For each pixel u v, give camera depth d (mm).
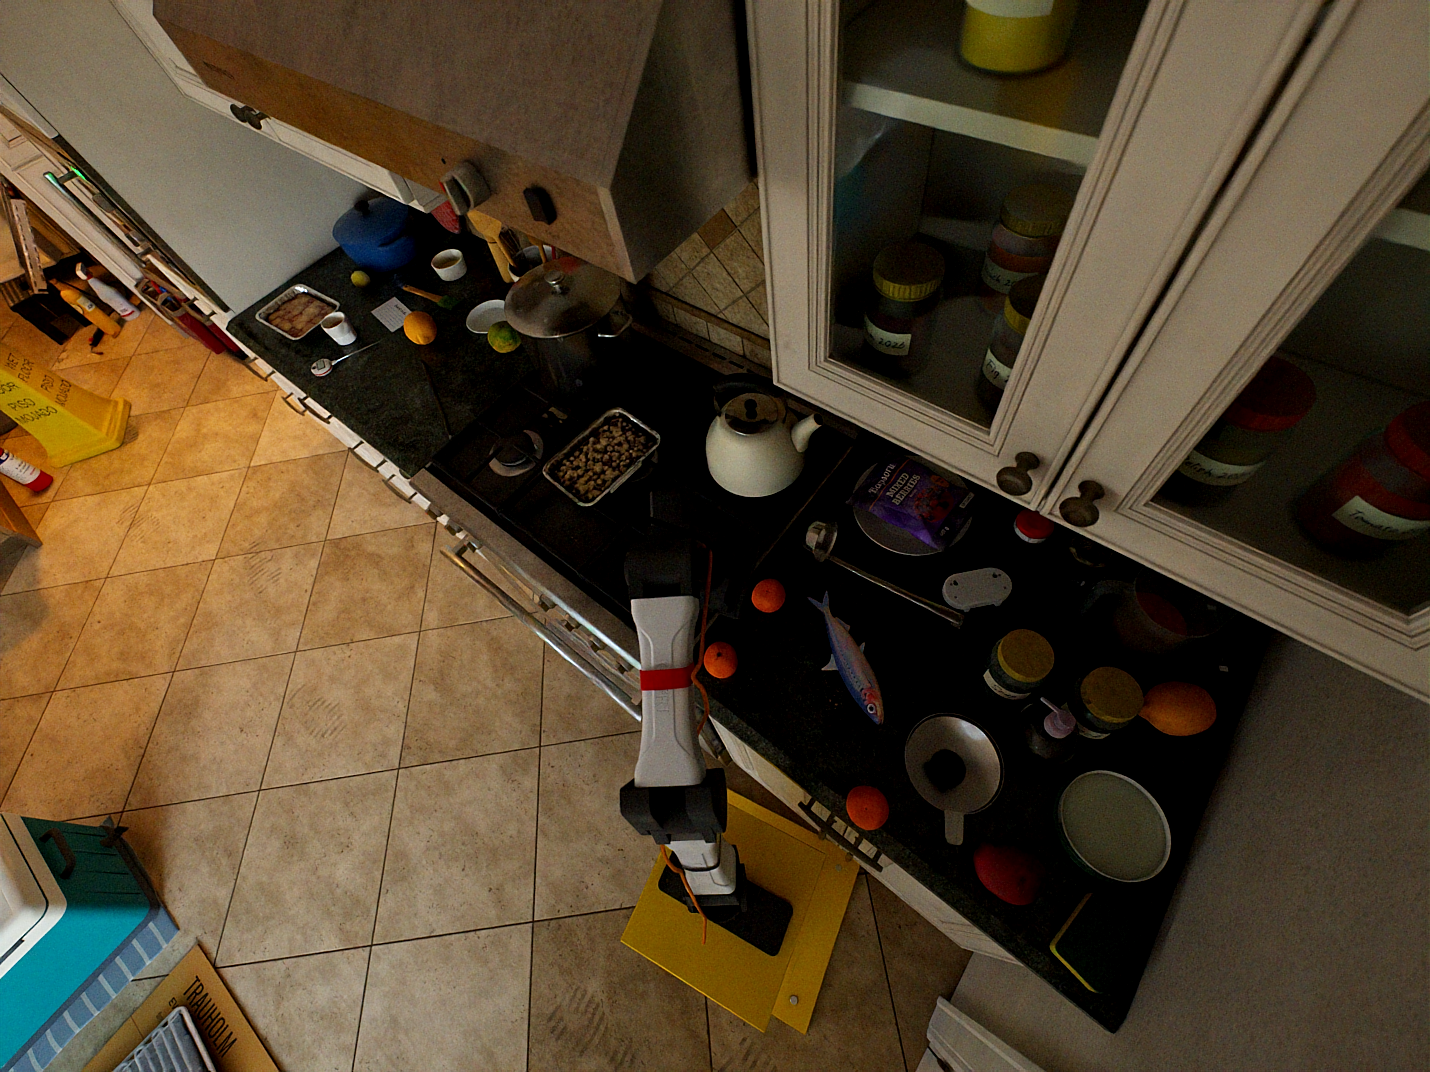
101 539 2599
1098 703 841
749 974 886
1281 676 884
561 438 1388
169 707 2156
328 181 1785
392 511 2495
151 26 1275
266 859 1856
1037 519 1070
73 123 1357
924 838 895
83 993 1724
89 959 1680
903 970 1543
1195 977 688
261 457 2741
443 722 2013
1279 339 393
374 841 1847
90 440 2834
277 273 1794
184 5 718
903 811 916
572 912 1691
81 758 2095
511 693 2037
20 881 1536
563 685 2031
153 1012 1677
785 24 446
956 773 934
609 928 1662
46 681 2269
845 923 1607
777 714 1011
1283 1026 540
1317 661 818
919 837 897
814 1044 1489
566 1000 1591
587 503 1175
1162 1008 712
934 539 1084
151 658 2268
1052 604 1052
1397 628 483
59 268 3791
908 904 1612
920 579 1104
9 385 2582
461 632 2175
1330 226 333
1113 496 564
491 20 479
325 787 1948
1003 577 1060
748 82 499
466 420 1440
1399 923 491
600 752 1905
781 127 510
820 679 1032
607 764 1884
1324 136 314
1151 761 912
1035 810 897
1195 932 735
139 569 2492
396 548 2397
